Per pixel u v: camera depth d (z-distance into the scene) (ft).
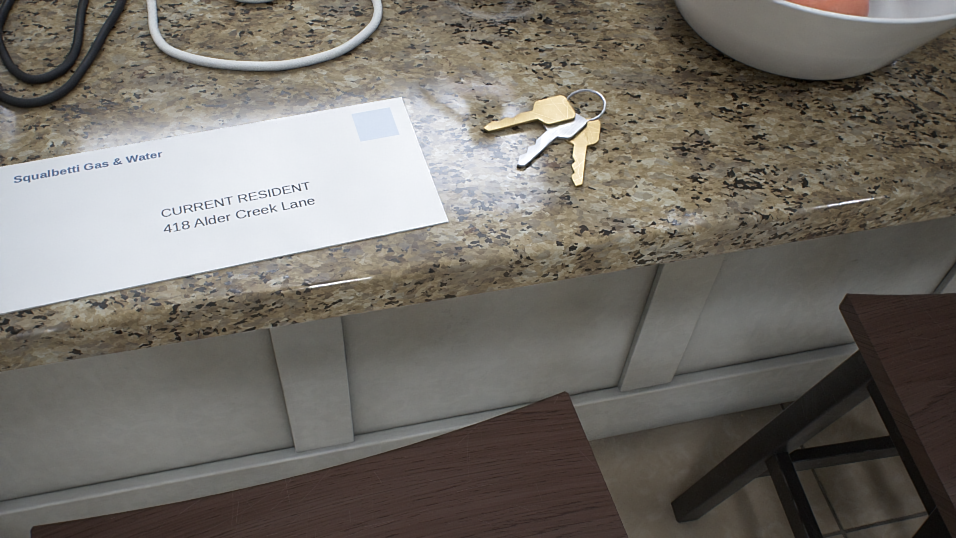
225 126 1.893
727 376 4.618
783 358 4.695
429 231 1.759
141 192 1.774
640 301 3.983
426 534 2.462
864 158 1.932
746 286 4.090
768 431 3.687
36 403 3.550
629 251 1.806
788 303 4.300
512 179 1.847
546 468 2.530
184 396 3.748
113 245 1.697
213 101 1.934
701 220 1.809
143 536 2.389
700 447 4.851
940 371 2.796
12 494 4.041
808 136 1.962
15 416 3.586
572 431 2.573
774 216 1.832
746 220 1.821
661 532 4.568
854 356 3.110
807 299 4.312
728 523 4.613
